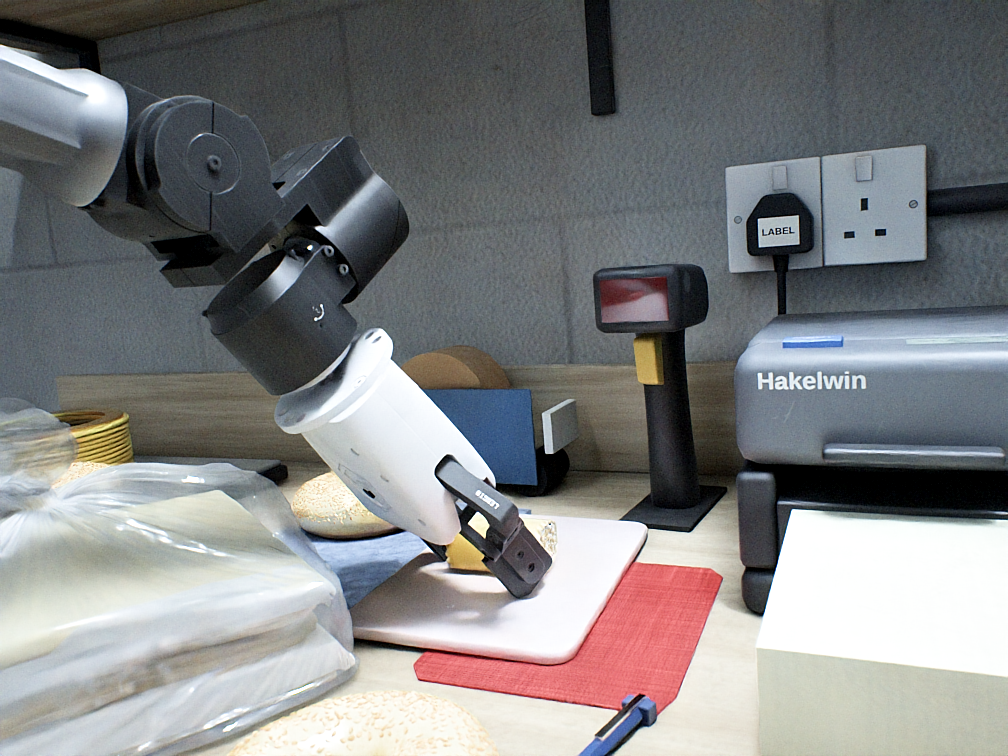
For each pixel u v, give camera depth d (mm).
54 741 351
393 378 422
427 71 800
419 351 855
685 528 599
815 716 295
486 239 805
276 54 863
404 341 860
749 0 679
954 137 639
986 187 622
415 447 426
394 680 423
